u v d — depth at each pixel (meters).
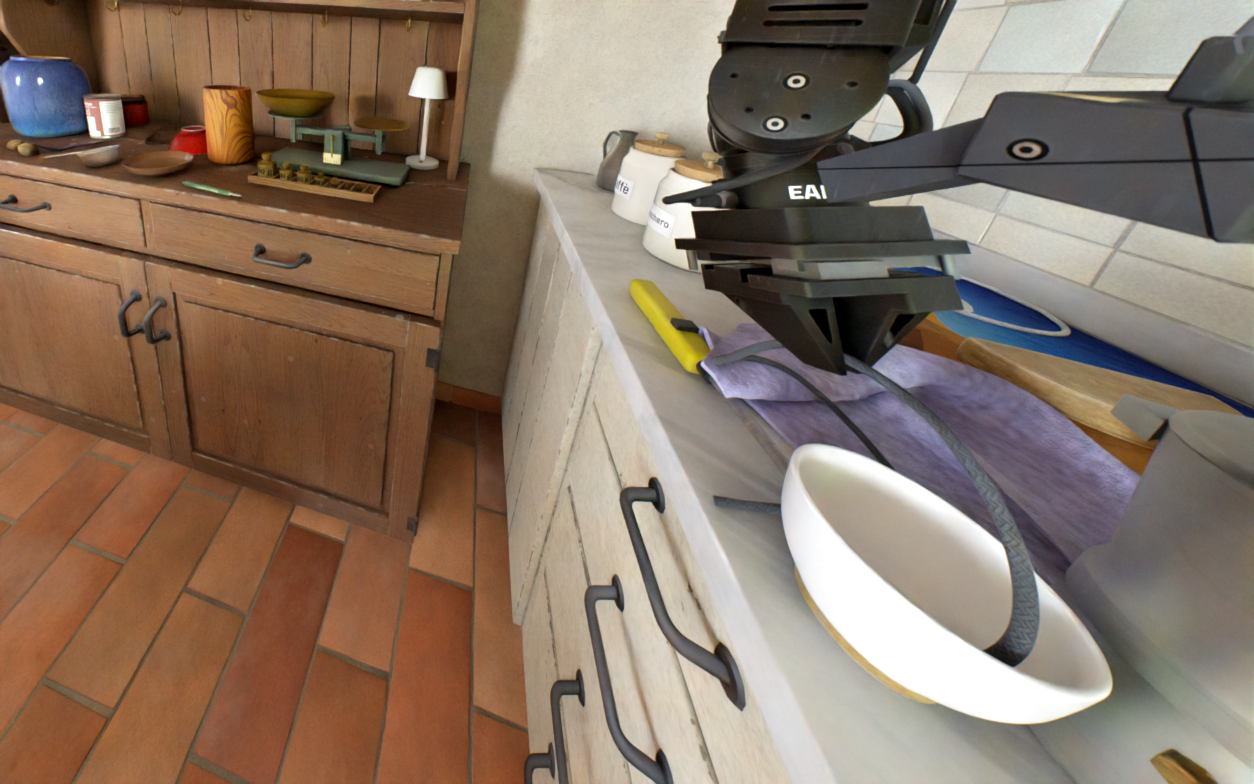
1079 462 0.254
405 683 0.654
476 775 0.575
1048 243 0.465
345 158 0.825
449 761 0.585
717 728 0.232
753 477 0.236
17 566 0.755
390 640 0.700
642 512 0.341
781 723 0.155
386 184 0.759
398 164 0.827
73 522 0.829
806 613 0.177
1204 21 0.383
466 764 0.583
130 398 0.867
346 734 0.600
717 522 0.210
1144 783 0.125
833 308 0.187
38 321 0.867
